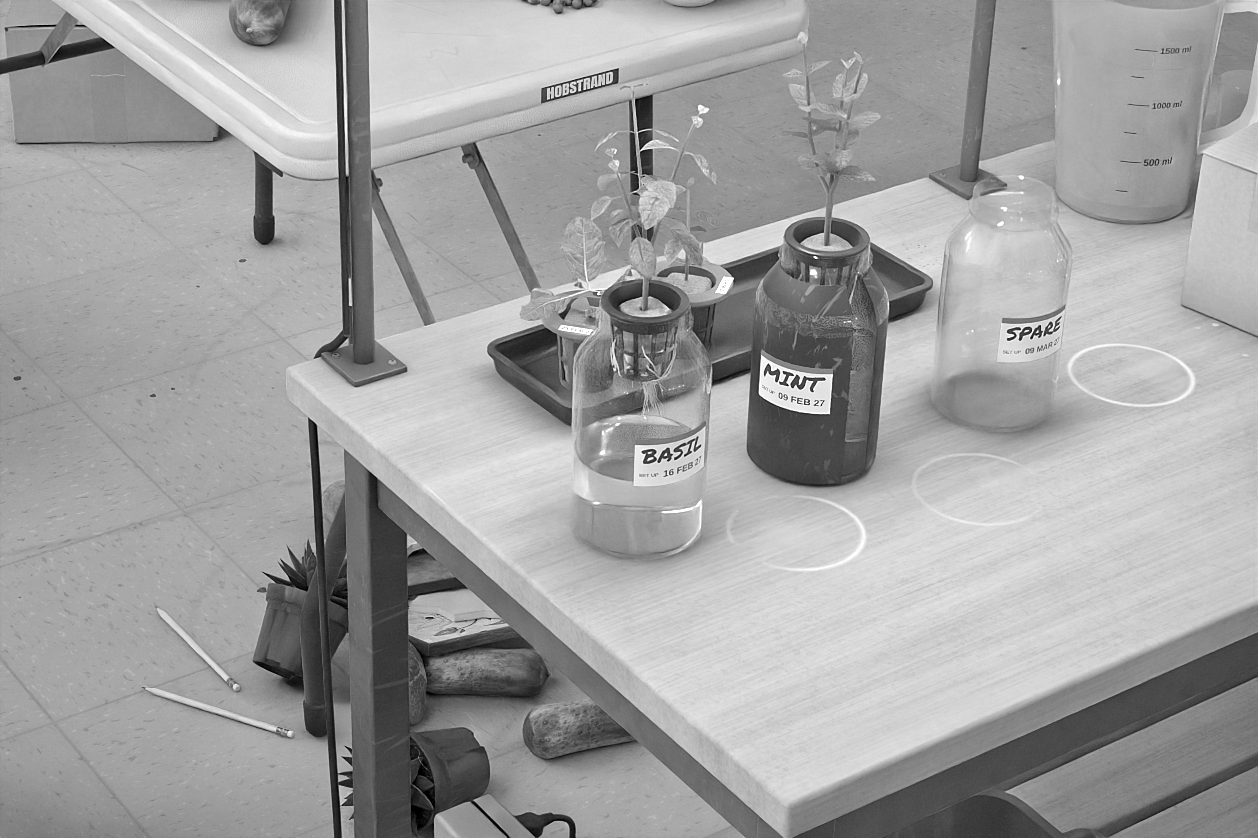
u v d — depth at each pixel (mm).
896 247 2187
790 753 1620
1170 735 2572
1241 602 1770
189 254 3859
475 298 3774
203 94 2598
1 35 4502
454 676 2955
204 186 4046
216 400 3516
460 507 1839
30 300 3729
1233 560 1812
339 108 1886
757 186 4104
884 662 1701
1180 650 1744
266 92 2551
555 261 3875
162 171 4085
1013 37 4627
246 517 3283
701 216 1965
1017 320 1893
